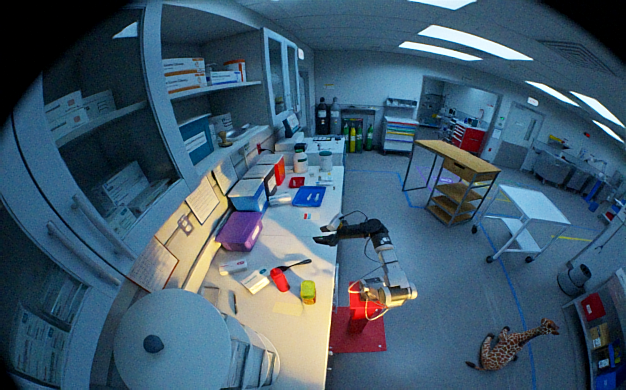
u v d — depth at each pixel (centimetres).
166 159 40.3
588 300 125.7
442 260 216.6
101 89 16.3
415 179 344.2
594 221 294.1
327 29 121.8
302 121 309.4
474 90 376.6
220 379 30.8
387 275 59.2
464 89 421.4
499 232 250.5
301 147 176.5
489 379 120.3
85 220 18.2
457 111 507.4
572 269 171.2
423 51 196.1
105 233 20.1
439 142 241.0
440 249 228.1
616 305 79.8
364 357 146.8
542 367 114.9
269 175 133.3
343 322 168.2
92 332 17.1
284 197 137.8
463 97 444.7
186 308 41.8
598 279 139.2
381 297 60.6
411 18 70.1
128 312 38.6
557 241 239.3
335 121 379.1
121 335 33.4
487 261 212.0
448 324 164.1
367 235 72.6
